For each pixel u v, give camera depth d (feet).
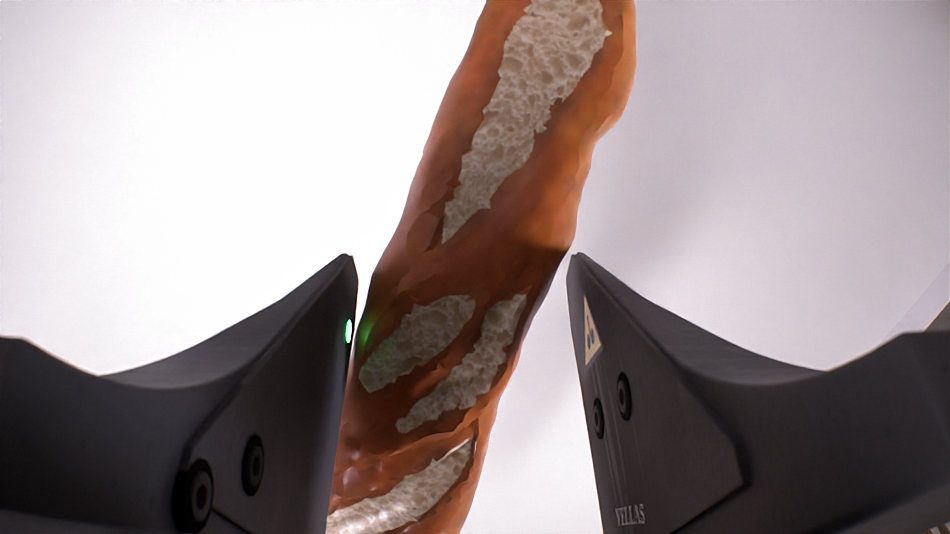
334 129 0.992
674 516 0.271
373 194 1.046
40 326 1.162
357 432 0.469
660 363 0.287
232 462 0.243
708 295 1.155
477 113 0.433
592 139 0.443
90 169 1.007
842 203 1.069
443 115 0.450
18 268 1.096
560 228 0.449
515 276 0.449
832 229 1.094
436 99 0.974
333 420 0.426
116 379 0.222
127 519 0.164
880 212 1.079
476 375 0.465
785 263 1.126
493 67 0.427
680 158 1.026
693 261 1.120
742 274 1.135
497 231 0.441
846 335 1.212
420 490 0.478
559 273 1.125
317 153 1.010
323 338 0.393
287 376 0.318
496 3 0.428
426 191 0.450
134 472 0.171
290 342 0.323
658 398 0.291
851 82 0.962
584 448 1.332
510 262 0.443
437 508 0.476
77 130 0.972
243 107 0.969
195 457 0.208
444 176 0.443
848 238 1.104
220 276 1.114
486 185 0.441
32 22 0.878
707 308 1.169
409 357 0.459
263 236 1.078
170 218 1.057
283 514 0.311
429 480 0.476
